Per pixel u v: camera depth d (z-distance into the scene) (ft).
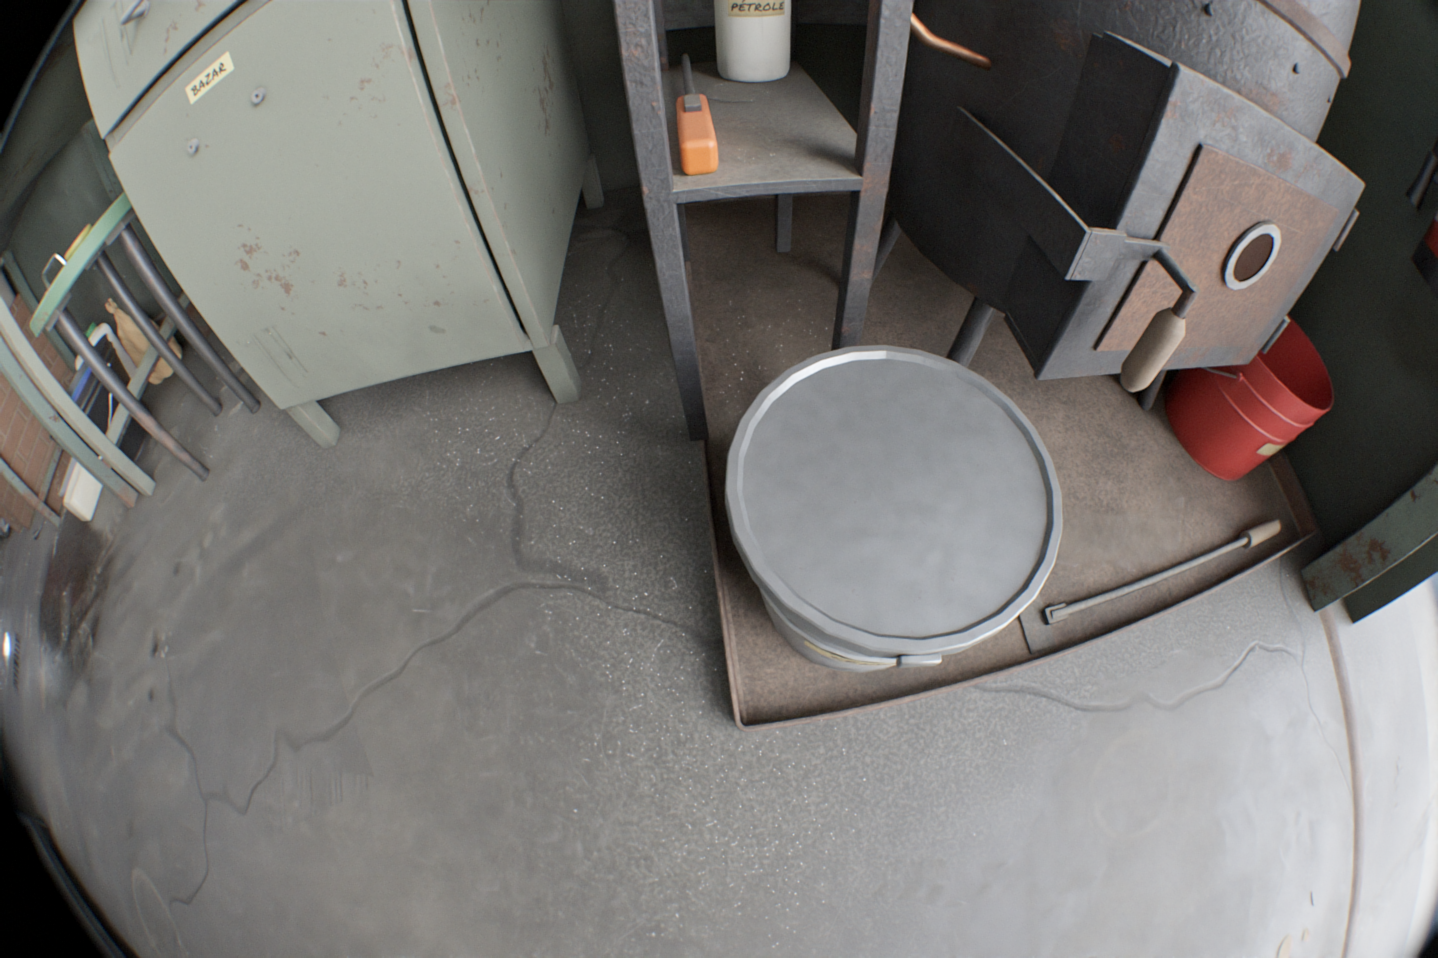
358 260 1.132
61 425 0.909
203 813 0.861
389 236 1.108
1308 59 0.372
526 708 1.351
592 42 2.034
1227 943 0.673
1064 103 0.811
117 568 1.389
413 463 1.818
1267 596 1.427
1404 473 0.983
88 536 1.459
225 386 2.150
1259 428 1.407
